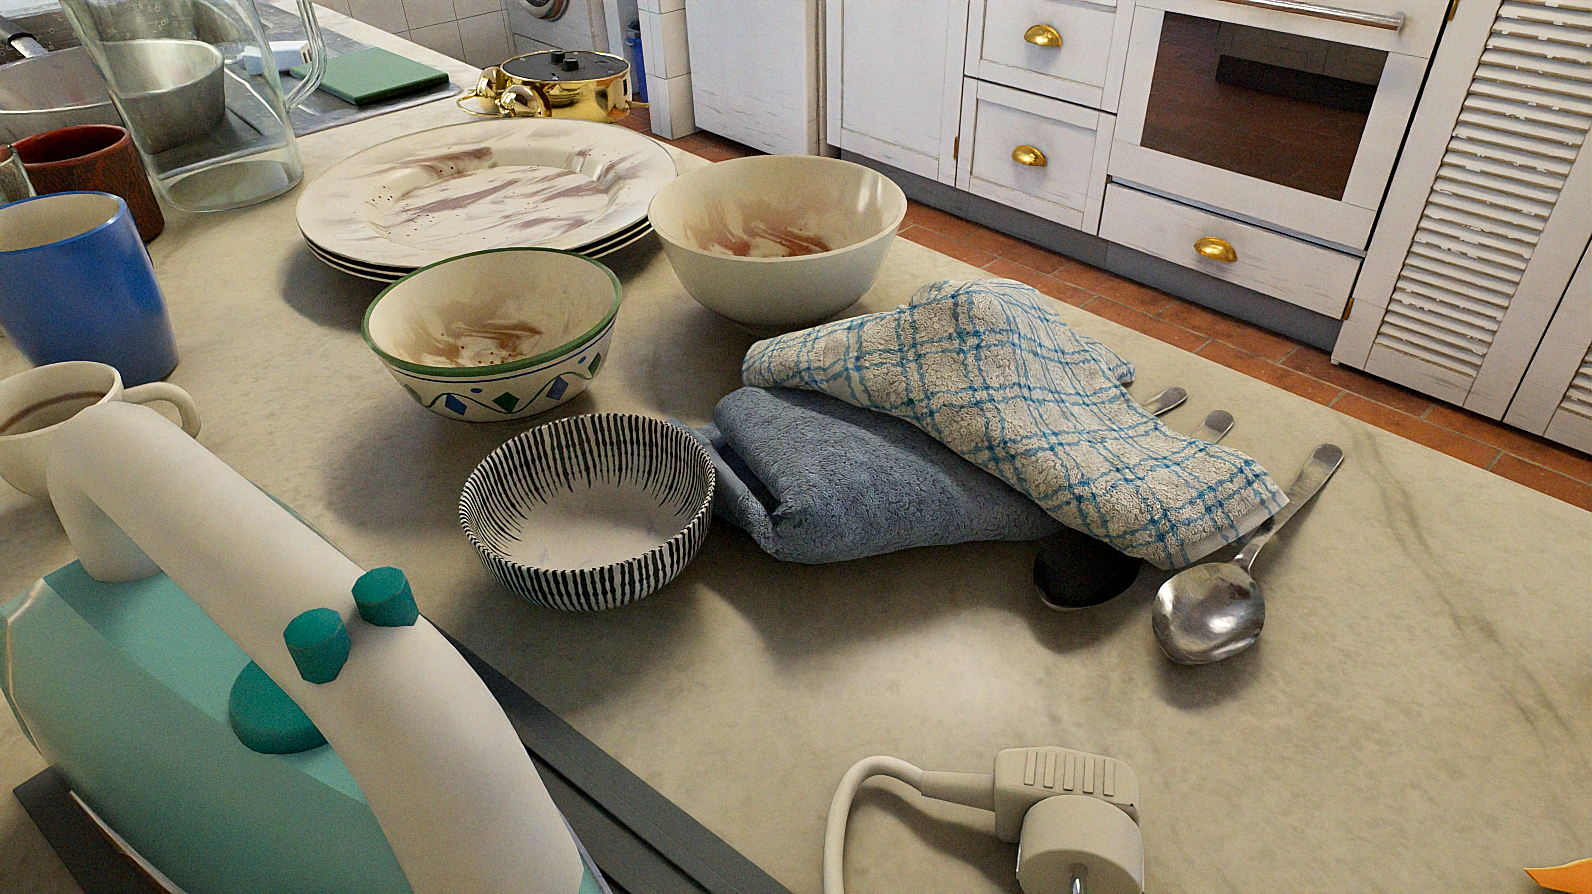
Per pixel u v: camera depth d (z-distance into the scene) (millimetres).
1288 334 2295
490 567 392
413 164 756
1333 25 1890
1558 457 1920
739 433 459
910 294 635
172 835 285
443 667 222
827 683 387
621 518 460
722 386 555
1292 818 336
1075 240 2611
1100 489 416
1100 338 586
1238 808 340
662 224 586
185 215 762
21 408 480
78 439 274
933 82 2658
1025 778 317
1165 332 2325
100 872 328
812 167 637
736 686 387
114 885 324
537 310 572
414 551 453
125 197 698
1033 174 2551
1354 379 2150
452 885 224
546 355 470
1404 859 323
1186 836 332
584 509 462
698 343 593
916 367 429
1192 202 2280
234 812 270
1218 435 504
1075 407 460
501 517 441
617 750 364
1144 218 2365
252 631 228
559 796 346
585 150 773
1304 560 434
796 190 643
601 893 276
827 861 317
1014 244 2712
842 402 456
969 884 320
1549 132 1731
